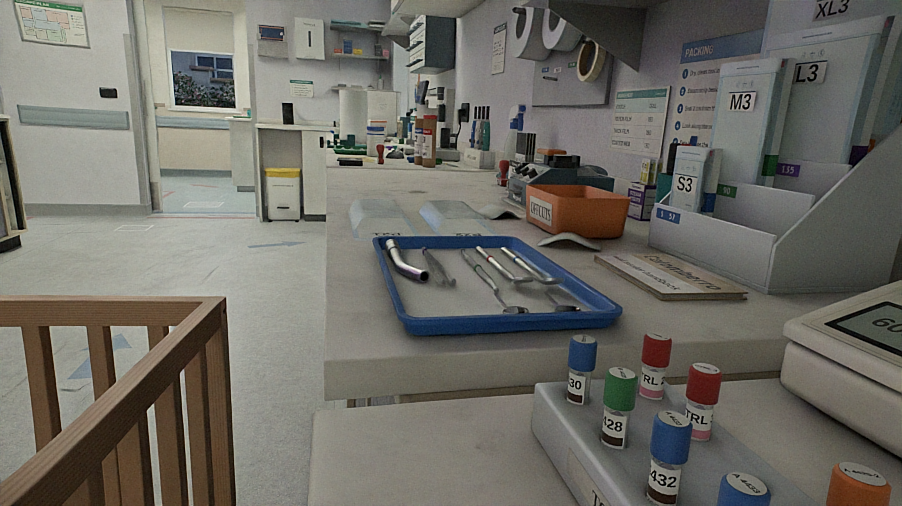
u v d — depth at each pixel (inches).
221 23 309.51
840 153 22.46
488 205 38.32
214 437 32.33
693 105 37.63
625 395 9.08
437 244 26.70
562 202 29.94
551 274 22.53
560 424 10.17
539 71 63.19
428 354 15.12
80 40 189.28
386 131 146.06
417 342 15.84
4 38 185.48
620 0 40.49
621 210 30.75
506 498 9.61
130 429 20.88
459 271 22.88
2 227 148.16
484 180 57.97
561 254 27.12
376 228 30.90
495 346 15.81
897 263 24.09
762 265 22.31
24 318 29.71
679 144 34.42
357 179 53.48
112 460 32.15
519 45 59.70
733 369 17.57
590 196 35.40
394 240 25.01
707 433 9.70
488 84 84.99
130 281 132.15
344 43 202.30
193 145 319.41
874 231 22.53
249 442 71.28
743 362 17.59
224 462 32.77
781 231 23.12
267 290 129.78
